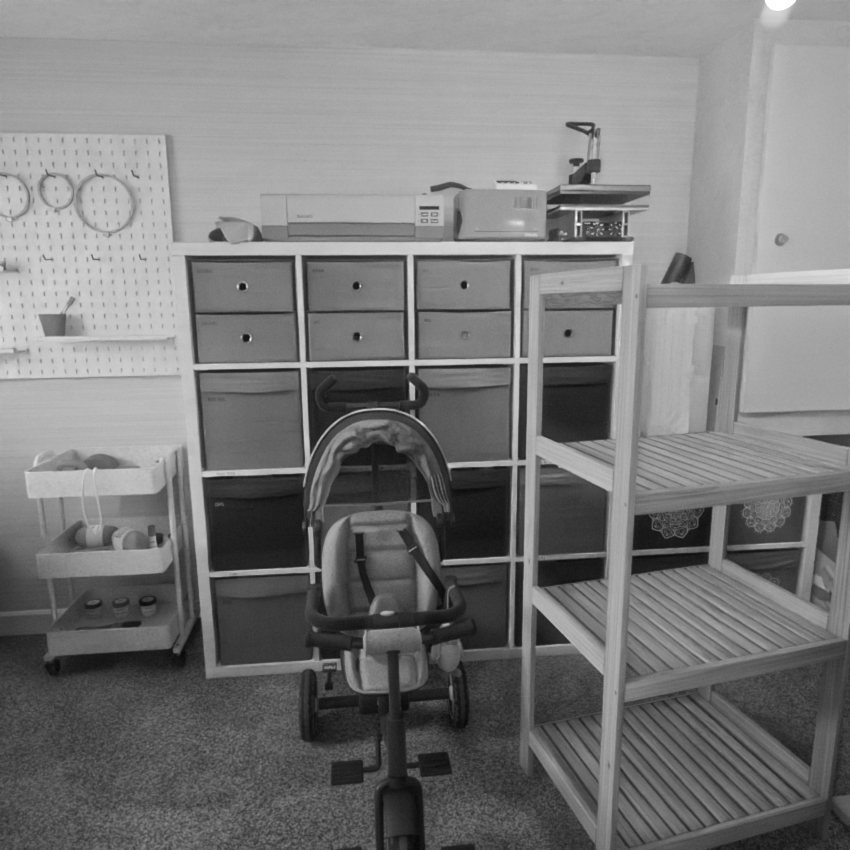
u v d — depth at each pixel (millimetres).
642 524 2277
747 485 1263
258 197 2312
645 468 1377
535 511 1592
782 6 1183
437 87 2305
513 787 1697
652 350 2208
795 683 2143
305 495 1795
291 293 2005
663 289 1131
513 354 2122
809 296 1222
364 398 2088
